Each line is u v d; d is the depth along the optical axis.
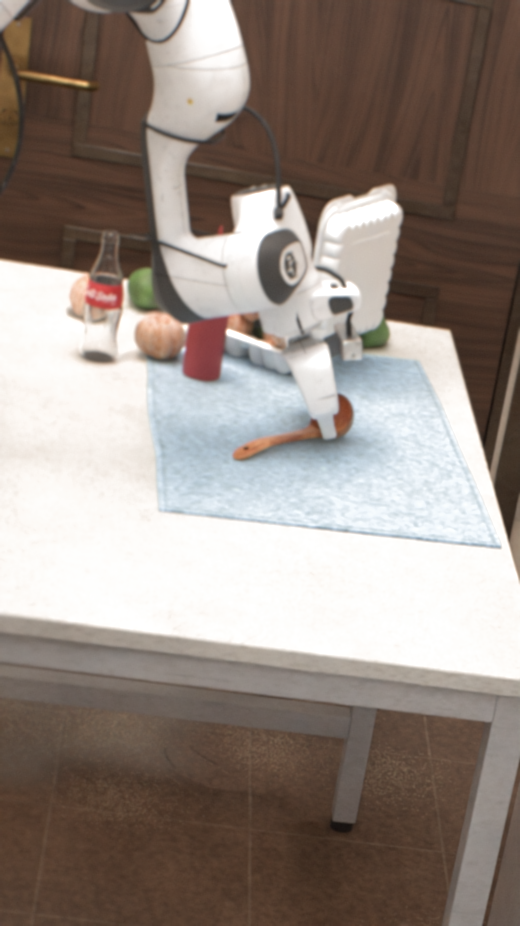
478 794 2.521
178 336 3.073
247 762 3.995
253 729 4.107
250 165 3.832
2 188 2.694
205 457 2.815
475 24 3.751
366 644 2.446
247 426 2.938
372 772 4.054
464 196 3.893
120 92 3.752
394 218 3.134
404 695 2.449
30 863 3.571
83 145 3.784
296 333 2.858
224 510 2.680
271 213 2.761
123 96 3.756
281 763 4.016
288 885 3.665
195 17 2.592
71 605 2.387
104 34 3.705
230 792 3.891
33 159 3.792
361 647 2.437
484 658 2.474
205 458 2.812
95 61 3.724
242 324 3.158
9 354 3.009
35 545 2.500
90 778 3.839
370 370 3.229
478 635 2.523
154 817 3.769
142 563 2.514
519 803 3.284
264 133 3.808
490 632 2.537
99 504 2.634
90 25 3.691
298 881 3.682
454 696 2.457
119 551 2.530
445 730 4.253
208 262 2.725
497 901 3.361
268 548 2.619
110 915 3.488
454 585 2.631
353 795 3.813
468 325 4.007
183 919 3.518
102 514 2.610
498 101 3.820
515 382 4.052
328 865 3.744
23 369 2.970
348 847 3.808
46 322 3.149
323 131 3.816
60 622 2.351
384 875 3.752
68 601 2.394
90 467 2.725
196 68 2.611
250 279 2.718
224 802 3.857
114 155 3.797
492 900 3.750
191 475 2.755
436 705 2.460
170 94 2.636
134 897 3.545
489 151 3.860
